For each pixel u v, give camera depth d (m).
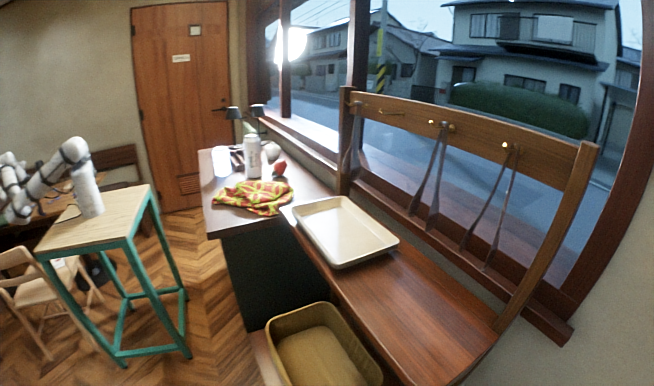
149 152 2.085
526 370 0.337
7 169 0.591
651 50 0.111
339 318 0.717
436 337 0.338
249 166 0.966
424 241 0.517
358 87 0.784
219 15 1.857
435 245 0.489
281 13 1.173
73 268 1.019
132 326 1.196
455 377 0.275
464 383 0.484
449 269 0.506
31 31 1.012
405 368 0.296
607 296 0.216
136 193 0.998
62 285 0.666
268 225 0.742
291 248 0.821
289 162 1.174
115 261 1.677
